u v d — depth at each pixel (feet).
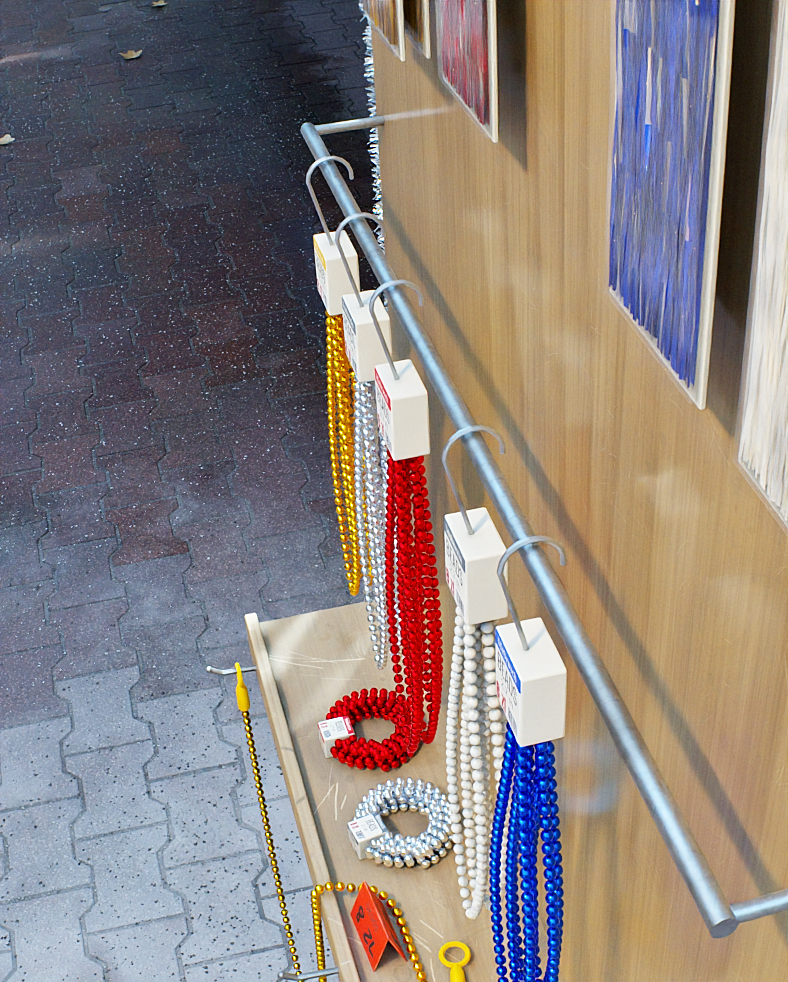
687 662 2.358
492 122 2.579
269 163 14.788
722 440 2.049
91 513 10.367
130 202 14.278
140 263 13.253
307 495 10.391
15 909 7.665
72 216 14.120
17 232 13.929
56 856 7.949
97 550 10.033
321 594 9.551
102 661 9.162
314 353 11.865
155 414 11.300
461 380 3.534
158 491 10.525
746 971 2.331
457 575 2.815
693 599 2.280
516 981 3.178
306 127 3.777
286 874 7.781
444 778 4.265
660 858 2.686
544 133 2.550
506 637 2.558
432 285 3.641
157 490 10.535
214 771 8.392
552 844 2.739
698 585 2.247
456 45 2.658
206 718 8.725
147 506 10.393
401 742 4.288
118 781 8.362
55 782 8.378
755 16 1.683
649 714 2.600
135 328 12.352
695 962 2.586
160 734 8.640
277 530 10.097
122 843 8.000
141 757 8.501
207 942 7.453
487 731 3.225
